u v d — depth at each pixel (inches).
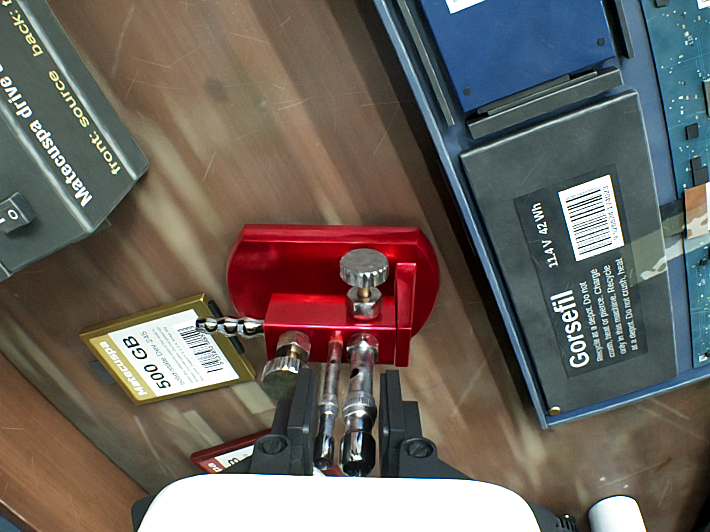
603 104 8.73
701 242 10.32
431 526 4.80
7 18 7.68
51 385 14.81
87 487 15.34
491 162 9.47
